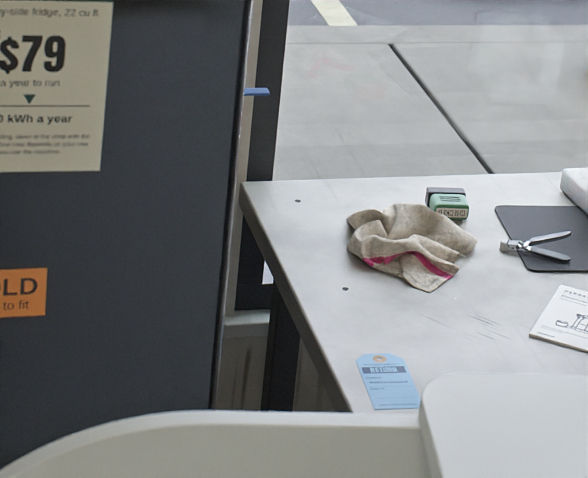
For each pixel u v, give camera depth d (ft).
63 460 4.030
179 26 5.131
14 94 5.054
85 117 5.145
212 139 5.296
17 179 5.153
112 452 4.040
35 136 5.120
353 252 7.676
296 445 4.103
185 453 4.068
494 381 4.242
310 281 7.443
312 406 9.038
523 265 7.800
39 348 5.377
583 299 7.536
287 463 4.117
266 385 8.464
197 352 5.550
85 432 4.063
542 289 7.608
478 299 7.459
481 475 3.865
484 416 4.091
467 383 4.220
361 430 4.113
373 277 7.539
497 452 3.956
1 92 5.040
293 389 8.451
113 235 5.313
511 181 8.631
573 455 3.979
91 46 5.071
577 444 4.023
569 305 7.471
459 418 4.071
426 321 7.232
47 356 5.395
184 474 4.088
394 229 7.757
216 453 4.080
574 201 8.432
